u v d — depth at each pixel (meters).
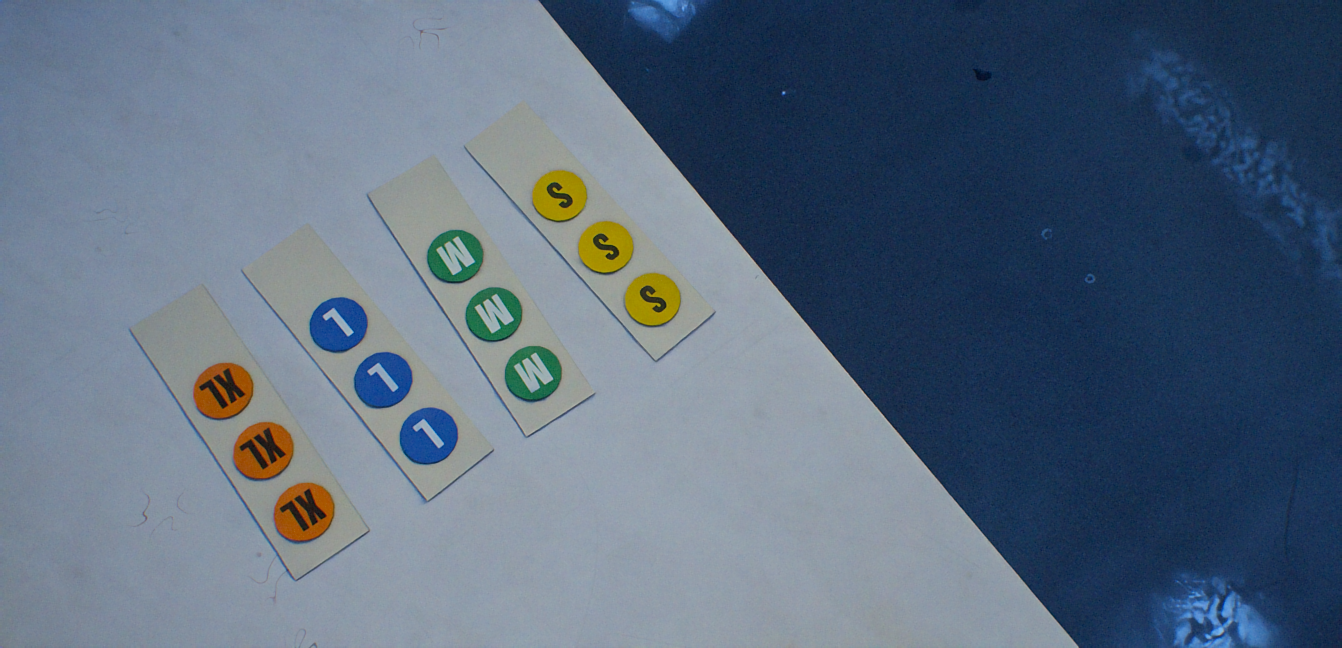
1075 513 1.357
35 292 0.485
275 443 0.468
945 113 1.467
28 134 0.500
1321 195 1.438
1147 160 1.450
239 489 0.465
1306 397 1.385
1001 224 1.435
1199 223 1.432
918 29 1.492
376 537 0.461
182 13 0.511
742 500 0.463
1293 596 1.336
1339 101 1.464
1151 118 1.462
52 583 0.459
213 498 0.466
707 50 1.489
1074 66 1.479
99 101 0.503
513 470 0.467
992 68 1.480
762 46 1.490
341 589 0.457
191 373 0.476
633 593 0.456
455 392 0.474
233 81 0.504
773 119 1.468
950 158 1.454
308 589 0.457
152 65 0.506
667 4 1.504
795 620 0.453
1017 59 1.482
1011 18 1.494
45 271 0.487
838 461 0.466
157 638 0.454
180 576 0.459
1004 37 1.488
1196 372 1.392
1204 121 1.460
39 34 0.509
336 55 0.507
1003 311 1.411
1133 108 1.465
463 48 0.507
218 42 0.508
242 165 0.496
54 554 0.462
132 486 0.467
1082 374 1.393
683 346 0.477
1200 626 1.329
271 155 0.497
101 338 0.480
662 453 0.467
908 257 1.427
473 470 0.467
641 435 0.469
